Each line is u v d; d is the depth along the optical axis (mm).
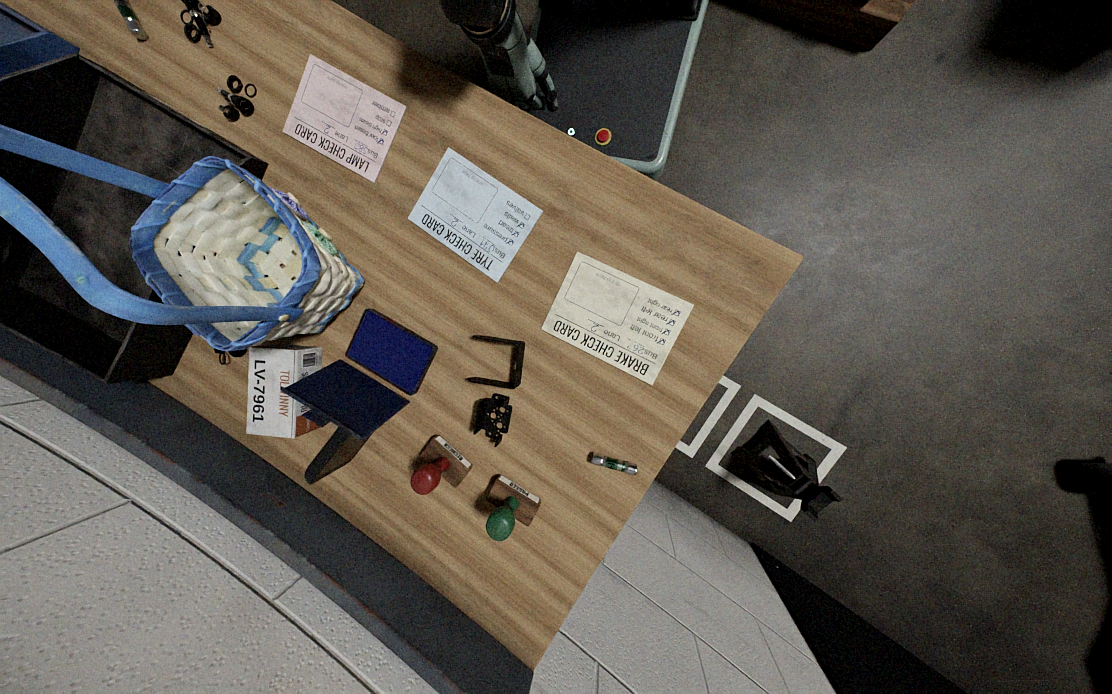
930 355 1169
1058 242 1112
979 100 1129
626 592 729
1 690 322
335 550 470
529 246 450
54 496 428
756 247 402
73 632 354
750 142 1234
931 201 1153
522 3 1358
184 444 501
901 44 1156
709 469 1300
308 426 497
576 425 448
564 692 502
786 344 1237
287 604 427
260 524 455
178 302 403
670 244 419
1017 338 1134
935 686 1112
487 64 455
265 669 378
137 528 429
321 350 509
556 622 463
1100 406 1115
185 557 424
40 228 278
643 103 1043
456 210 463
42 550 390
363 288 496
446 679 415
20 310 547
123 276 559
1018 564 1161
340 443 432
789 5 1156
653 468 433
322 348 511
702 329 416
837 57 1183
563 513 456
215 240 464
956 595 1190
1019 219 1123
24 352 527
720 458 1291
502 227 453
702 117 1258
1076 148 1101
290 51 499
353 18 481
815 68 1194
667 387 426
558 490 456
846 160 1187
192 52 525
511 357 460
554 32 1082
